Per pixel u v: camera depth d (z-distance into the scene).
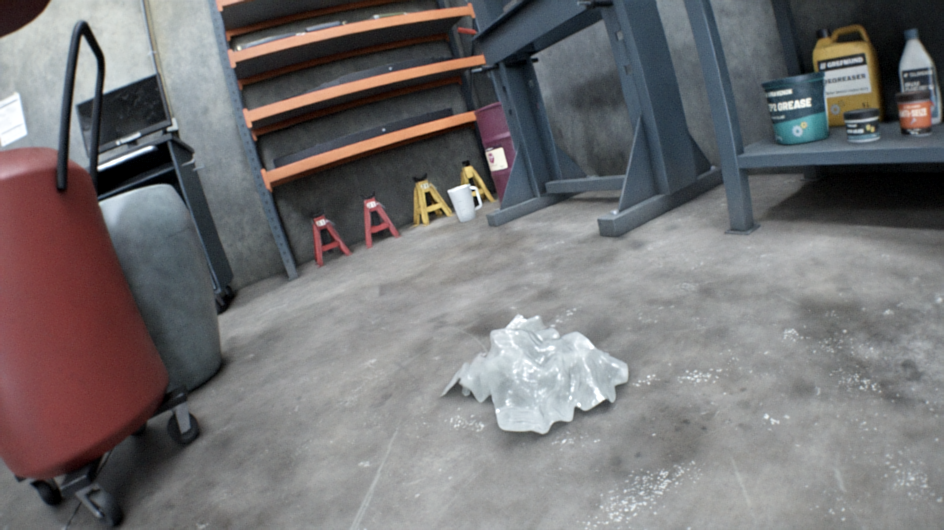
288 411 0.769
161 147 1.740
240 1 1.934
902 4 0.794
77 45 0.495
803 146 0.820
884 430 0.314
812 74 0.779
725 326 0.625
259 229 2.573
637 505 0.371
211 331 1.051
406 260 1.841
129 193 0.852
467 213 2.381
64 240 0.503
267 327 1.429
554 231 1.572
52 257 0.476
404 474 0.519
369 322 1.173
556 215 1.838
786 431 0.381
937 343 0.372
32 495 0.565
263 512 0.486
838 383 0.407
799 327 0.542
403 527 0.425
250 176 2.514
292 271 2.240
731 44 1.376
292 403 0.800
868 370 0.400
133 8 1.985
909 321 0.436
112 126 1.814
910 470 0.258
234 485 0.556
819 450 0.336
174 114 2.229
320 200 2.751
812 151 0.747
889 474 0.268
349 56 2.694
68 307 0.491
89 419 0.485
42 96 1.760
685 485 0.373
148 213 0.880
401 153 2.989
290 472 0.570
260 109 2.071
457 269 1.453
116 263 0.643
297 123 2.608
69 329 0.486
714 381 0.511
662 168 1.334
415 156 3.041
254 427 0.732
